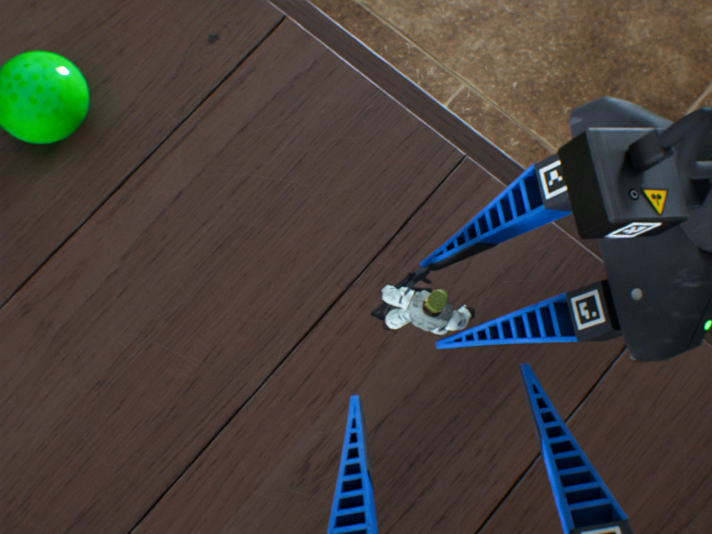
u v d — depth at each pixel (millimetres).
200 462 680
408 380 696
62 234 720
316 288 712
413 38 1586
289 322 705
